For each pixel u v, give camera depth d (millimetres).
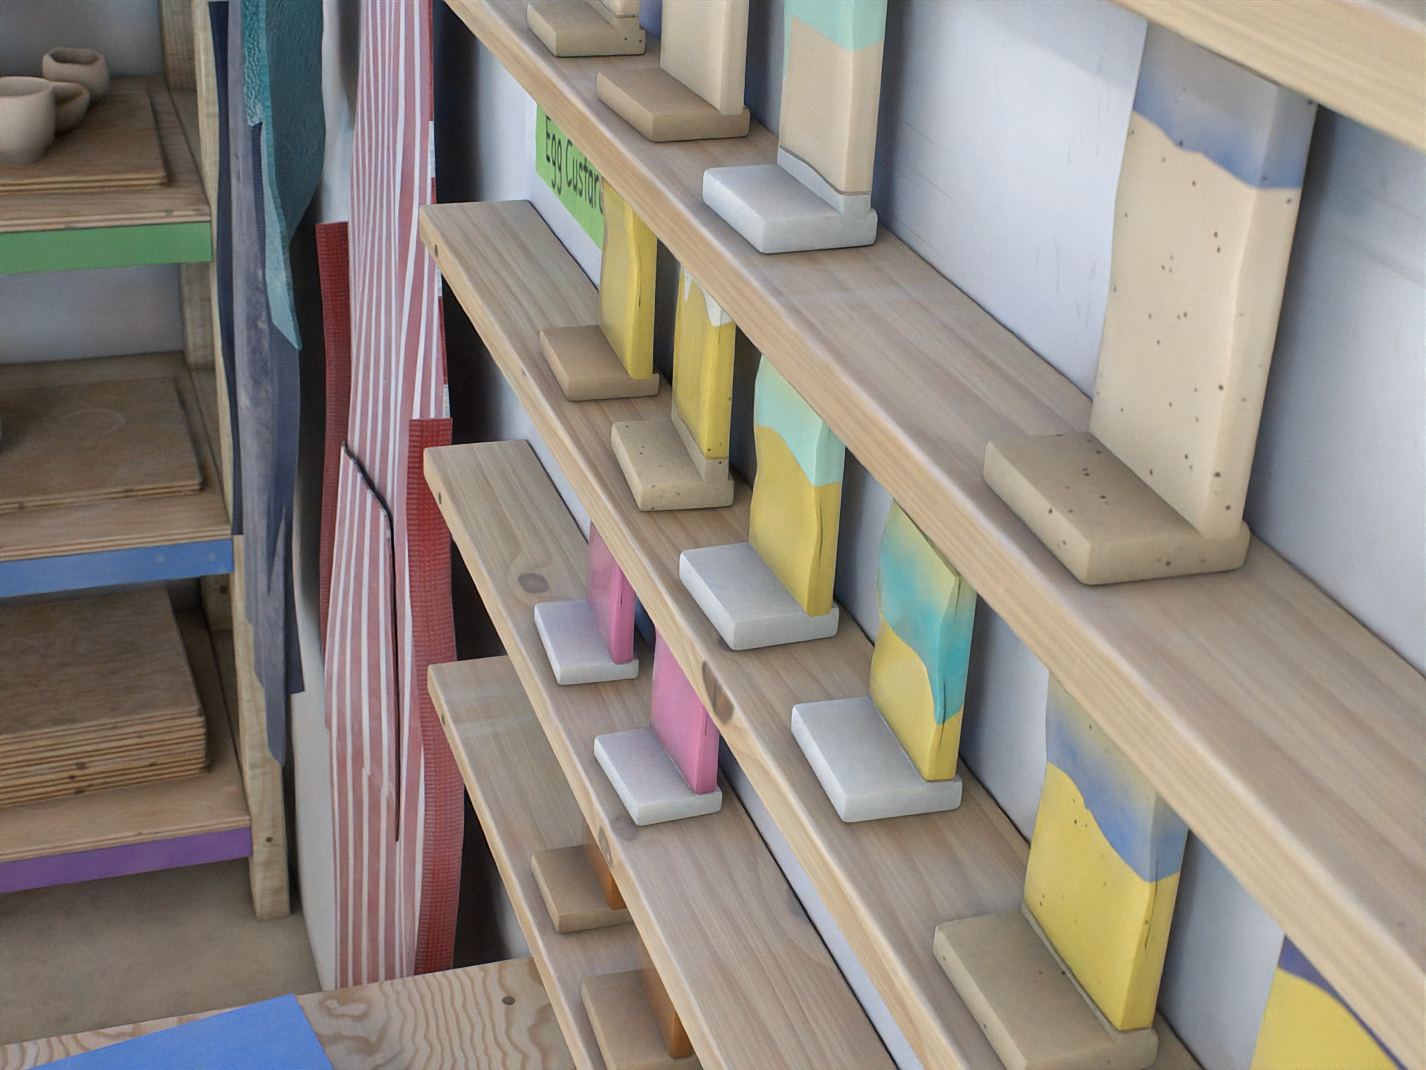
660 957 654
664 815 706
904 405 441
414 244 1076
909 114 529
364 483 1213
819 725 530
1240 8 294
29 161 2067
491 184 1061
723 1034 613
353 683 1276
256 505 1735
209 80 1973
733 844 699
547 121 885
